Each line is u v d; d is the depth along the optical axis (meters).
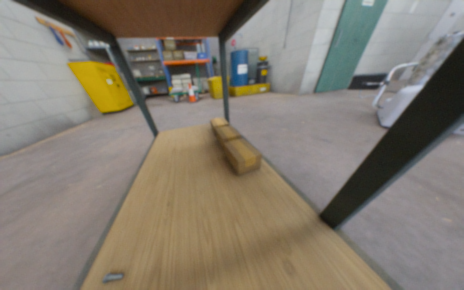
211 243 0.278
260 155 0.440
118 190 0.718
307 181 0.663
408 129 0.151
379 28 2.609
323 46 2.423
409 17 2.701
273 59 3.389
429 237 0.414
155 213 0.353
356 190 0.220
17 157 1.214
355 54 2.705
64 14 0.349
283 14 2.773
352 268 0.226
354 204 0.229
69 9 0.371
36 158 1.162
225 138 0.579
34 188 0.793
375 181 0.192
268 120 1.564
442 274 0.342
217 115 1.967
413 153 0.152
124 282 0.234
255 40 3.960
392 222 0.462
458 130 0.899
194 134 0.840
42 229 0.548
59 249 0.473
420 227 0.441
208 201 0.373
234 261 0.248
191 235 0.295
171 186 0.439
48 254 0.461
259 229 0.295
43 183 0.829
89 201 0.664
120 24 0.504
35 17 1.850
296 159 0.834
